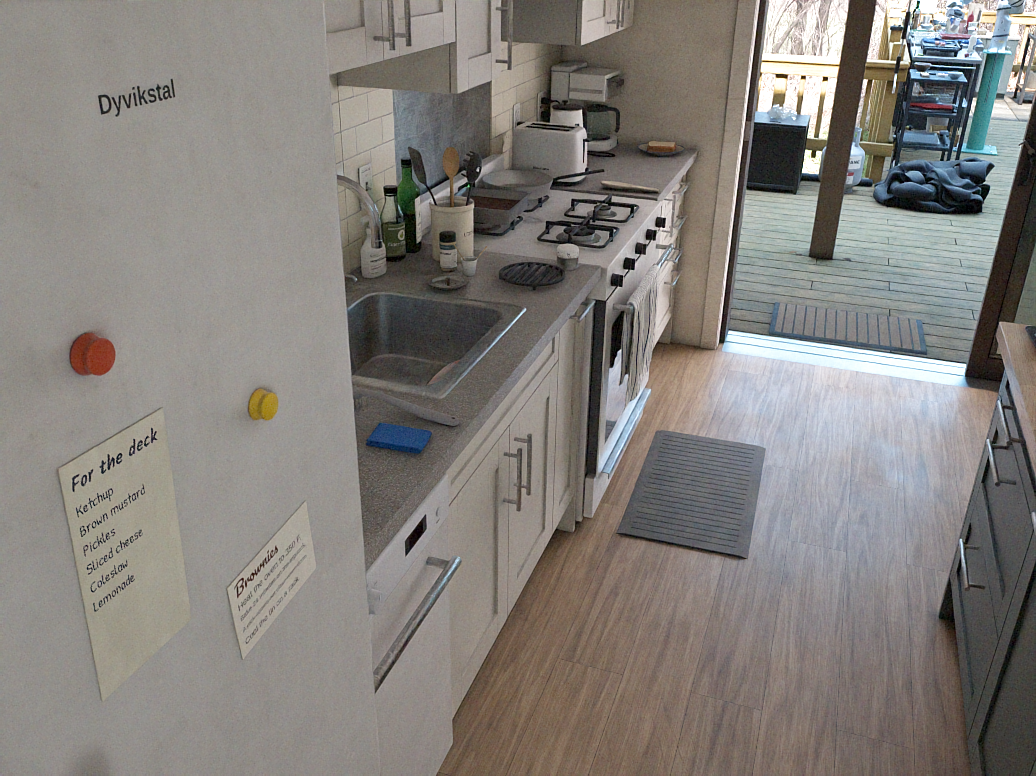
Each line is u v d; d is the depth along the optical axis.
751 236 5.922
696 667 2.474
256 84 0.723
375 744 1.174
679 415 3.744
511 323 2.219
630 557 2.899
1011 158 8.074
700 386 3.982
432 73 2.227
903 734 2.280
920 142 6.963
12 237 0.530
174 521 0.711
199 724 0.790
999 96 10.837
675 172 3.611
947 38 8.218
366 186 2.529
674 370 4.121
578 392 2.768
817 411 3.794
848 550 2.950
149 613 0.700
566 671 2.453
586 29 3.177
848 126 5.198
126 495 0.654
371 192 2.564
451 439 1.724
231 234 0.723
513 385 2.004
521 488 2.180
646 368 3.086
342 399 0.942
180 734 0.766
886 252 5.674
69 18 0.543
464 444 1.767
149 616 0.700
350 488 0.991
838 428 3.668
